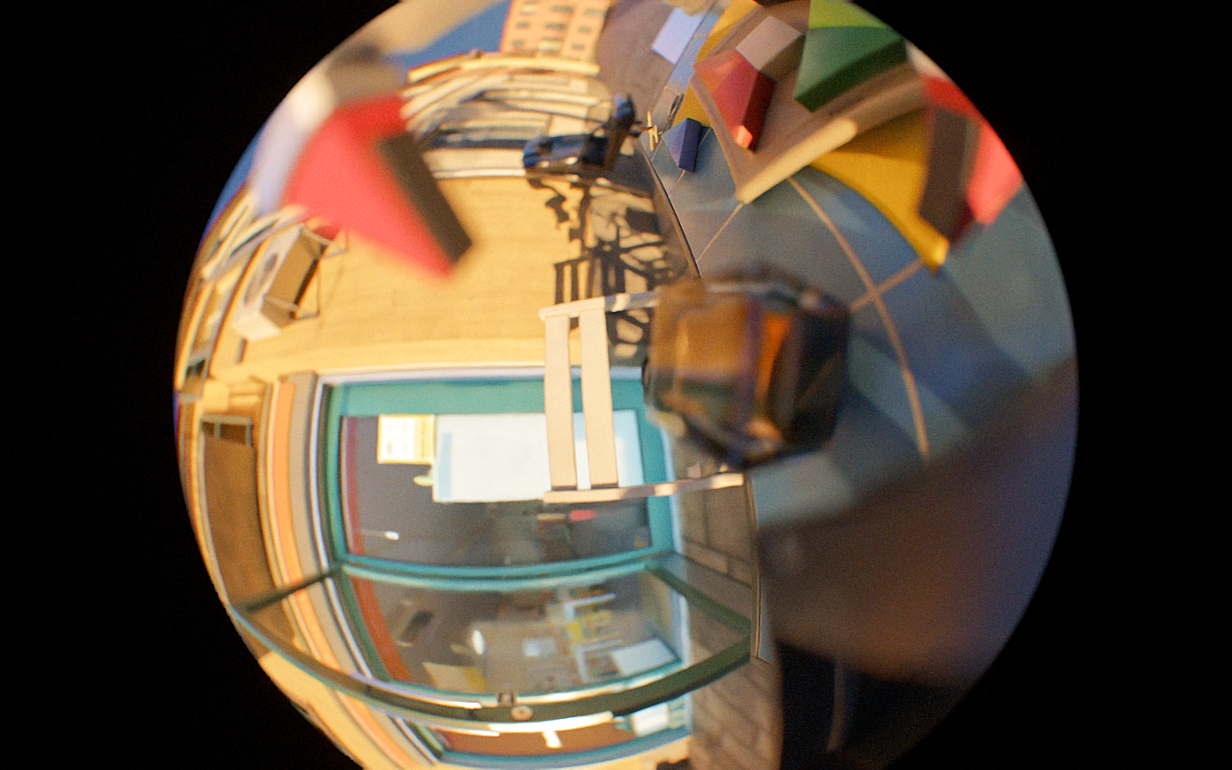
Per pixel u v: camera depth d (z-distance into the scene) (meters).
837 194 0.065
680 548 1.491
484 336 1.081
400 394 1.223
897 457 0.058
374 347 0.883
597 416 0.537
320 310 0.728
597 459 0.518
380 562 0.880
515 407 1.474
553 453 0.528
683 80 0.135
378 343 0.871
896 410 0.059
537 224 1.358
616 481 0.506
